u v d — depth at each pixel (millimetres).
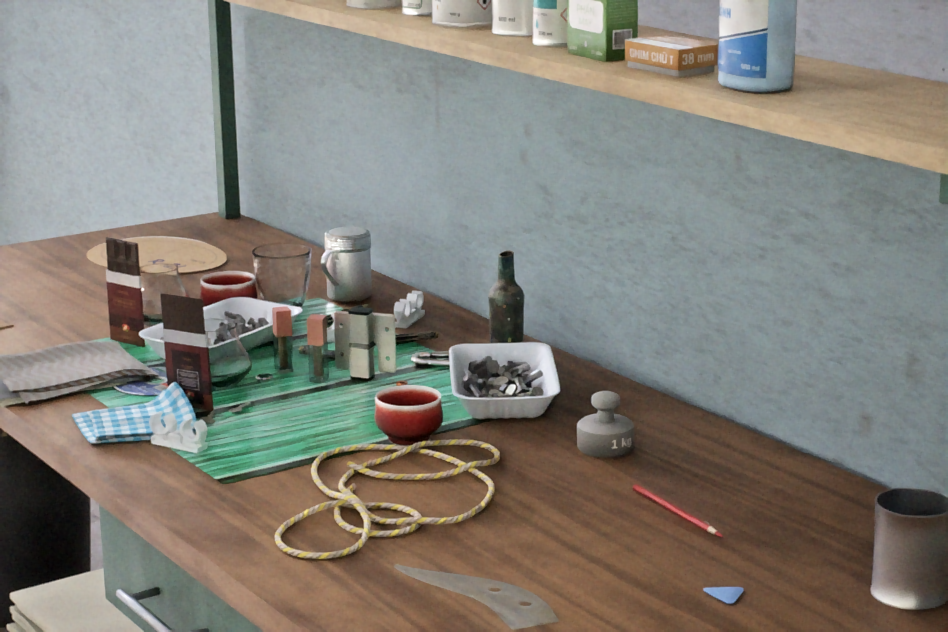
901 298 2209
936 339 2174
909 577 1940
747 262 2419
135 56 3846
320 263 3204
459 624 1928
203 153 3663
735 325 2459
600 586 2008
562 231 2737
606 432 2344
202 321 2488
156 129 3822
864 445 2300
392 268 3149
